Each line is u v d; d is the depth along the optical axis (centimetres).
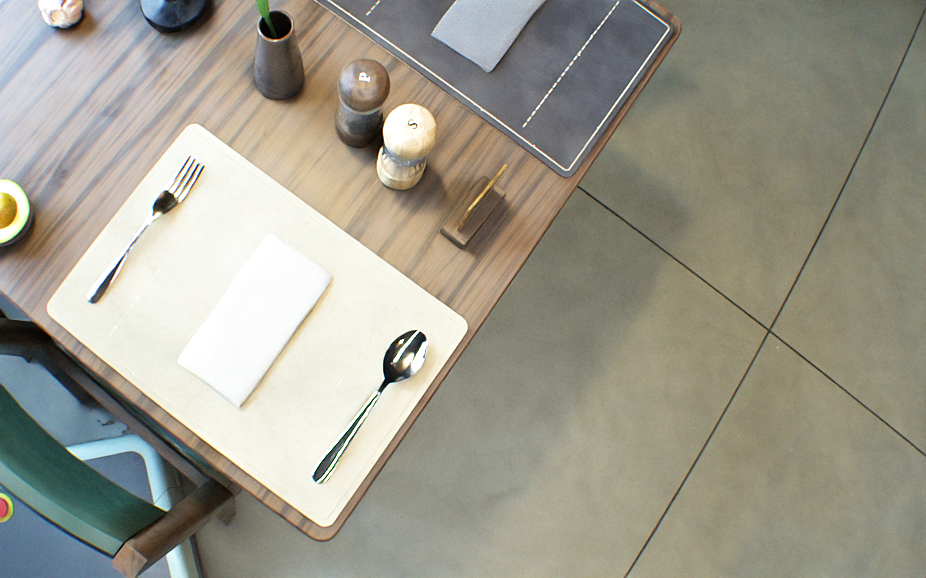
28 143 94.5
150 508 91.4
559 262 182.1
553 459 173.2
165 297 93.3
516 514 169.6
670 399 179.9
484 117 104.1
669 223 188.3
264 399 92.8
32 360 159.5
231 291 94.1
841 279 193.2
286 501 91.0
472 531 167.5
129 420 122.2
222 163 97.5
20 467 78.5
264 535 160.6
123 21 99.6
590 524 171.6
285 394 93.4
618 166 189.1
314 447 92.7
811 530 179.1
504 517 169.1
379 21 104.5
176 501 139.8
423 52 104.6
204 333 92.6
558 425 174.8
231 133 98.9
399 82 103.8
